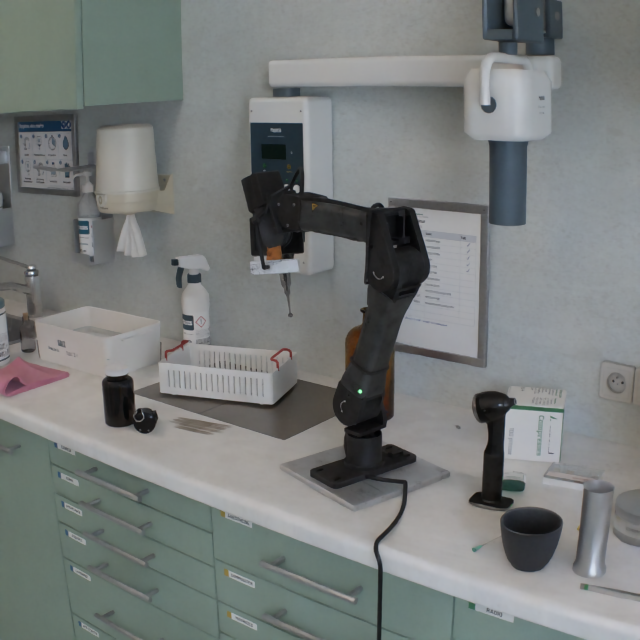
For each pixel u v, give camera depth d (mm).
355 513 1427
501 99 1401
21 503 2035
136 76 2089
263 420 1830
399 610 1353
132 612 1830
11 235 2822
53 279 2731
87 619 1960
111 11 1997
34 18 2018
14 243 2835
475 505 1435
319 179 1927
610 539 1303
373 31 1826
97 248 2455
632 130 1523
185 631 1723
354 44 1863
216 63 2122
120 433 1771
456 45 1712
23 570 2109
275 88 1944
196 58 2161
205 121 2184
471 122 1446
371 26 1826
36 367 2163
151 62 2118
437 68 1656
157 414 1874
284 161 1926
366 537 1348
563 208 1644
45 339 2218
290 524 1423
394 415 1847
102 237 2463
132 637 1779
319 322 2082
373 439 1530
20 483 2017
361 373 1495
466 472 1566
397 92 1822
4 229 2798
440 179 1802
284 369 1954
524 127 1404
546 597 1160
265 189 1615
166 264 2378
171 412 1884
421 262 1418
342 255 2000
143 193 2215
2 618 2262
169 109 2256
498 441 1401
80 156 2527
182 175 2273
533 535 1192
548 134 1473
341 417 1551
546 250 1684
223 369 1918
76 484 1856
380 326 1445
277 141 1927
